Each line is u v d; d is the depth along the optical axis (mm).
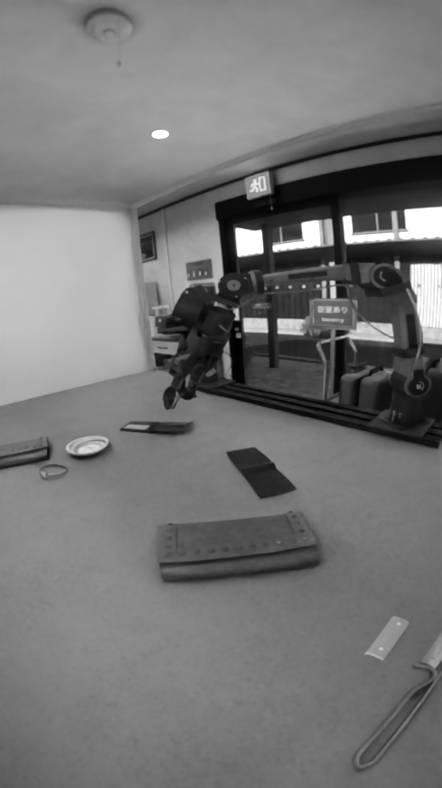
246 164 1890
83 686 177
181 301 561
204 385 1090
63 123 1073
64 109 944
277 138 1456
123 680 189
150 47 589
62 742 114
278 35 535
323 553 357
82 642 232
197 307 565
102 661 210
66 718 139
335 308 1877
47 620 256
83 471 600
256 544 353
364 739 112
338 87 855
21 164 1444
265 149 681
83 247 1112
